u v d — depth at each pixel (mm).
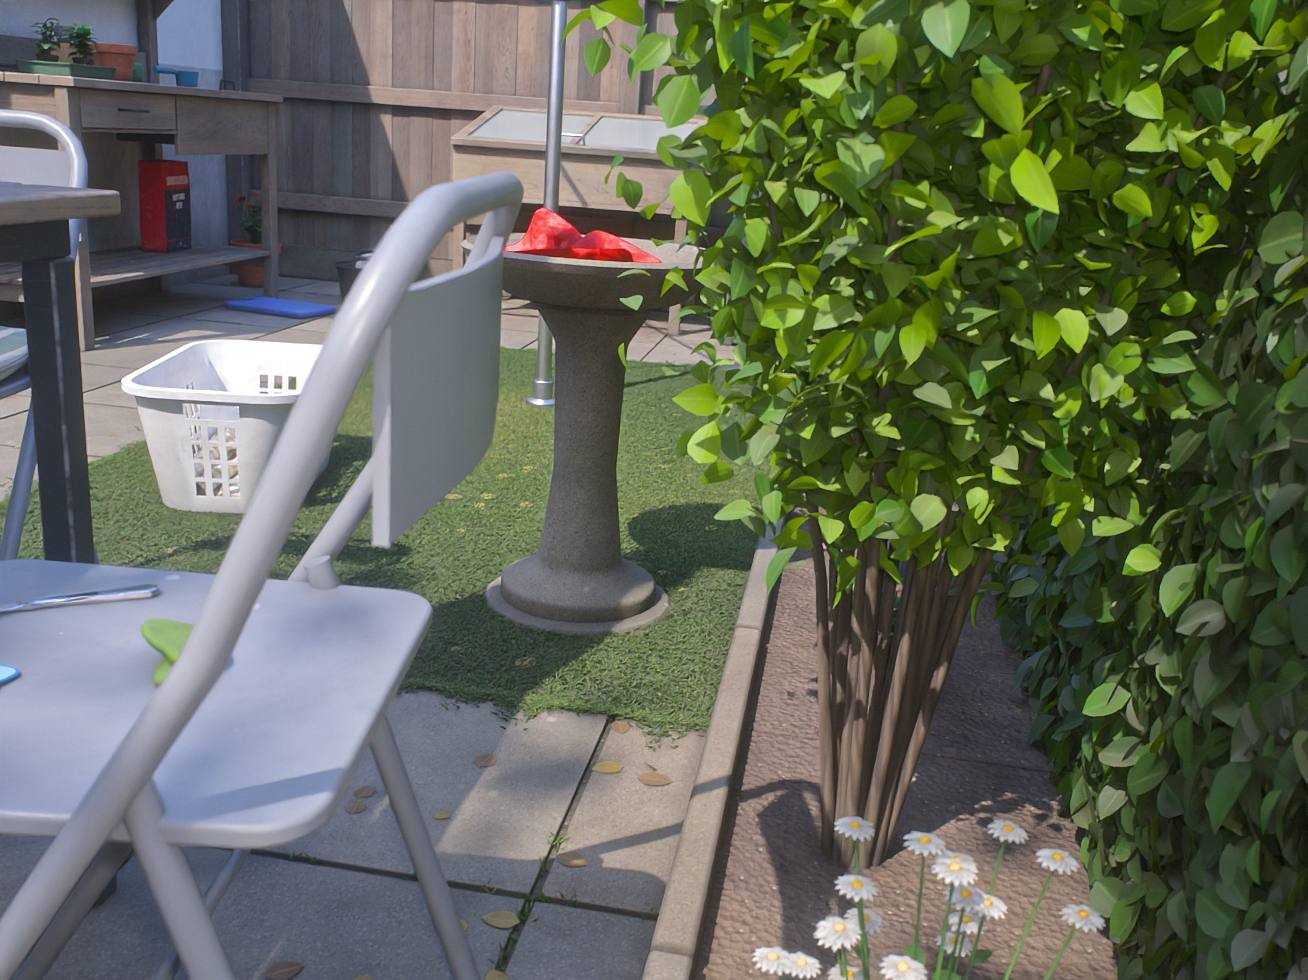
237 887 1323
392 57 5671
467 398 694
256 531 565
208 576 972
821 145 1154
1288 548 902
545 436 3308
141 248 4985
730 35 1014
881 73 854
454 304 650
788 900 1336
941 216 963
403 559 2318
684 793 1574
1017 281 1049
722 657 1984
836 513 1177
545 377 3657
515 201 825
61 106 3762
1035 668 1788
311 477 565
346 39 5680
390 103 5690
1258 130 1025
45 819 639
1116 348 1086
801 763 1632
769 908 1320
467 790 1545
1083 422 1170
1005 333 1179
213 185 5764
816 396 1218
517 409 3593
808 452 1161
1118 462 1151
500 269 819
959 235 1008
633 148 4908
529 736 1692
